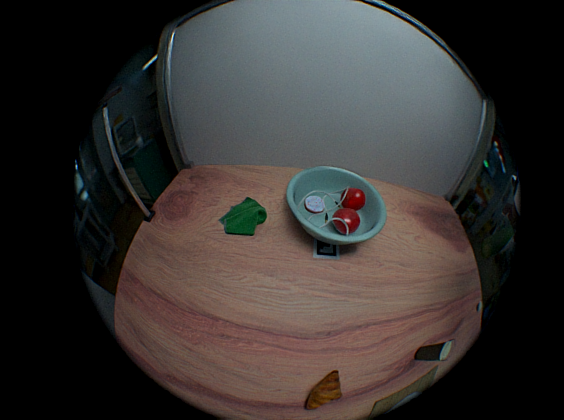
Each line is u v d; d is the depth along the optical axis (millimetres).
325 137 551
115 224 931
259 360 178
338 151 593
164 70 199
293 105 459
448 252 371
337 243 367
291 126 527
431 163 530
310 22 170
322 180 537
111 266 503
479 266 743
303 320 263
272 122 516
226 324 232
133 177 853
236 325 235
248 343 207
